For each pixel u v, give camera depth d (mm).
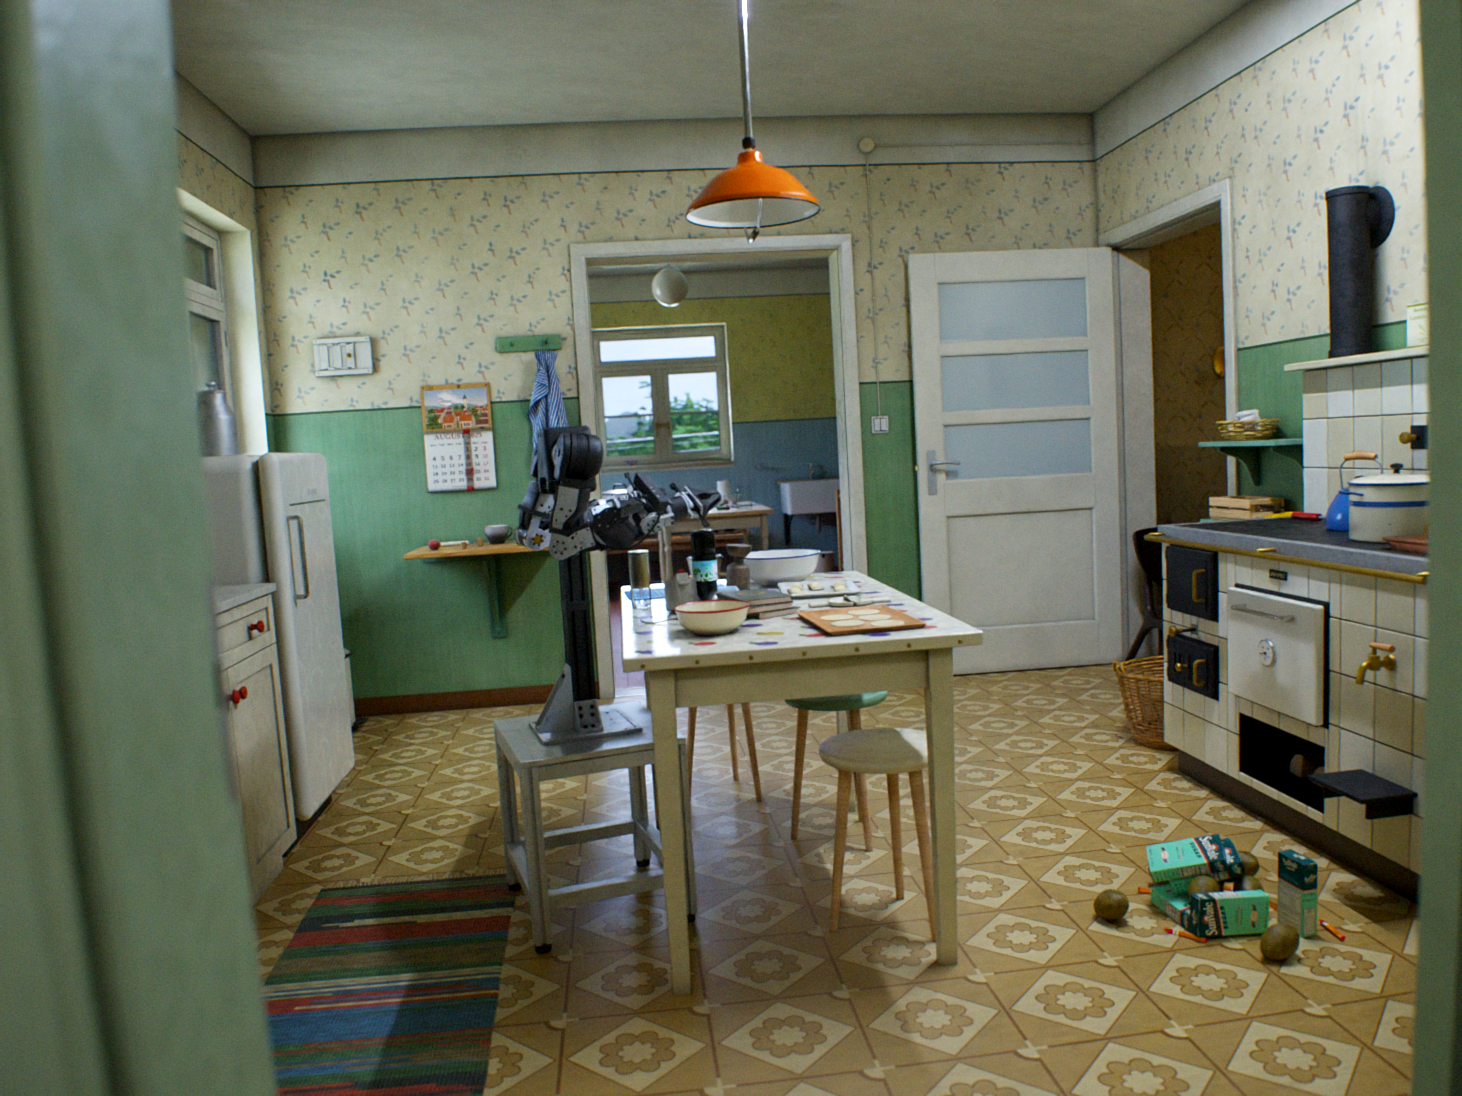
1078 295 5103
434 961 2485
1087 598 5242
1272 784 2991
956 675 5240
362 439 4946
